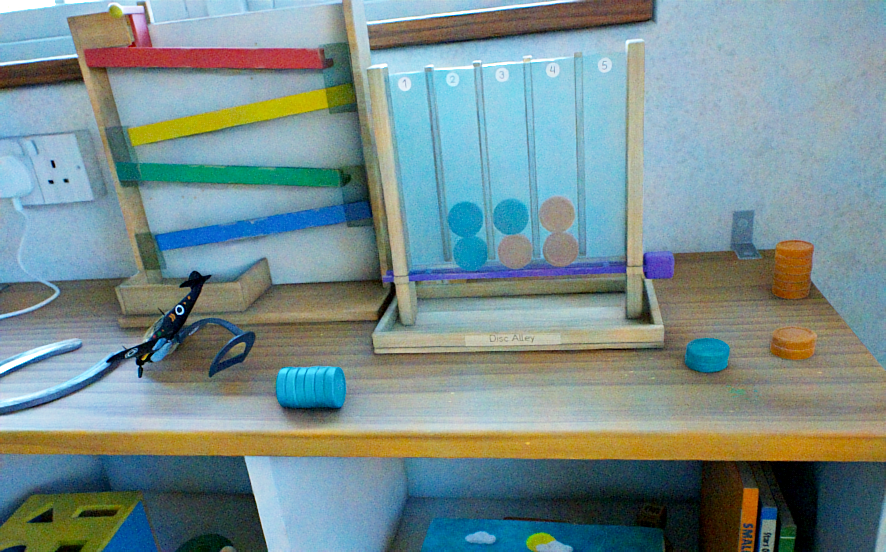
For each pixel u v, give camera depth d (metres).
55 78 0.883
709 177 0.829
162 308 0.797
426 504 1.036
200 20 0.742
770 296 0.706
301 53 0.708
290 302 0.794
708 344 0.592
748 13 0.755
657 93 0.801
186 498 1.110
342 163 0.780
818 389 0.540
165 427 0.590
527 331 0.642
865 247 0.833
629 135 0.608
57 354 0.758
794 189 0.819
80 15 0.729
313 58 0.708
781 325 0.645
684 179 0.834
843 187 0.810
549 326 0.680
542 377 0.602
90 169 0.931
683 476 0.967
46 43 1.108
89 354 0.749
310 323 0.764
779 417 0.511
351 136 0.766
